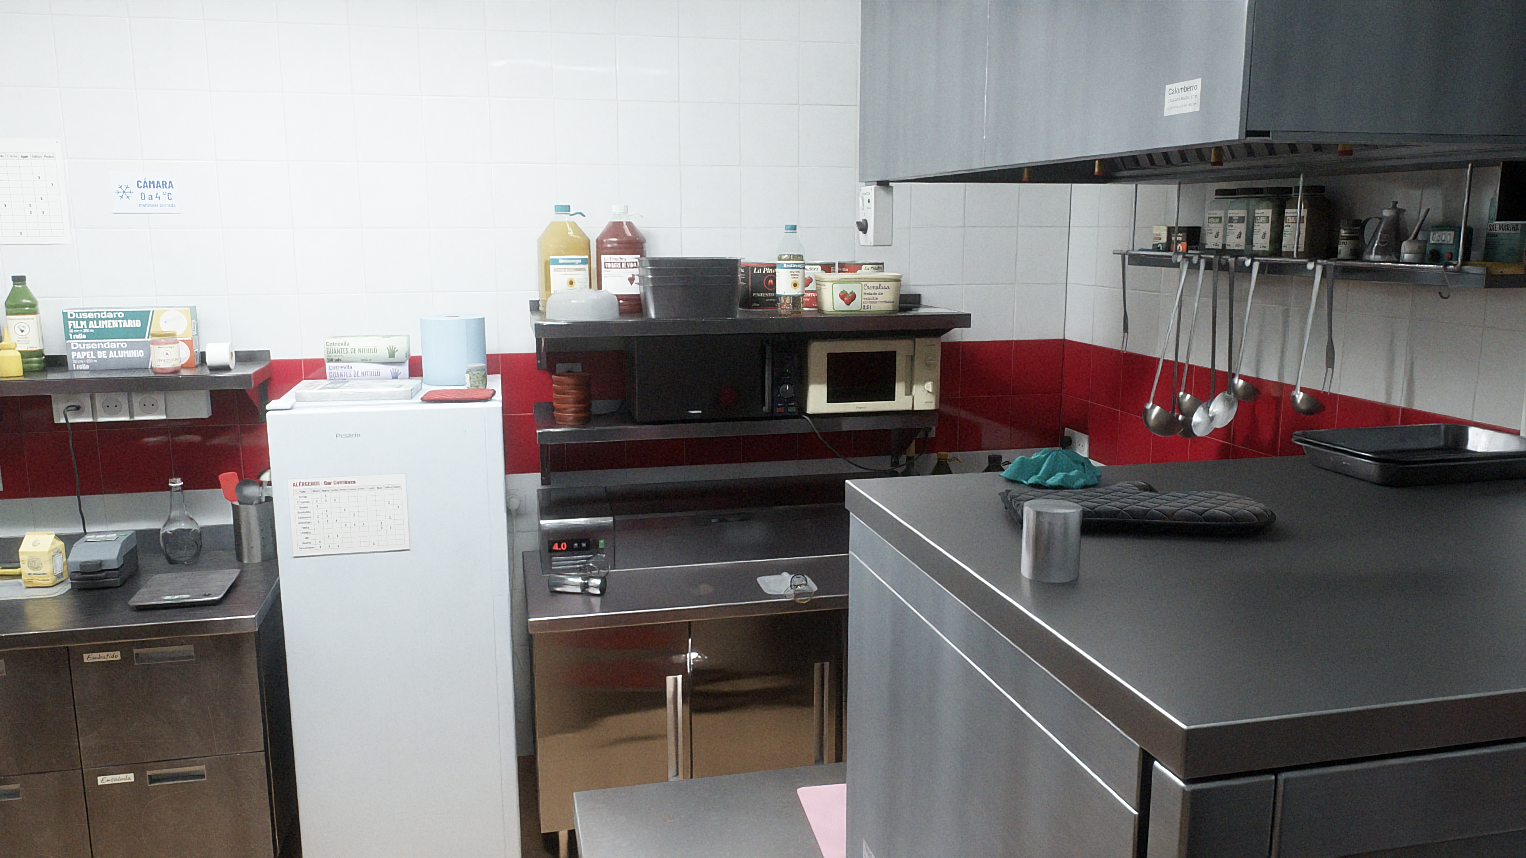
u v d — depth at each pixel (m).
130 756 2.986
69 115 3.288
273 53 3.382
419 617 3.146
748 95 3.723
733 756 3.388
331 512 3.040
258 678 3.030
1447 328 2.466
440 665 3.183
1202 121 1.642
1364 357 2.706
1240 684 0.858
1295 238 2.694
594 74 3.601
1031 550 1.108
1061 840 0.977
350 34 3.420
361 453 3.033
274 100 3.404
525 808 3.735
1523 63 1.649
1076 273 4.029
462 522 3.127
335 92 3.439
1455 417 2.457
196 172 3.390
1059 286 4.096
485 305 3.649
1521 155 1.981
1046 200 4.026
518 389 3.720
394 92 3.476
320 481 3.020
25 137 3.273
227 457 3.551
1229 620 0.997
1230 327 2.865
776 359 3.554
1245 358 3.137
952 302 4.012
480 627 3.190
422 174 3.536
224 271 3.456
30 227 3.313
